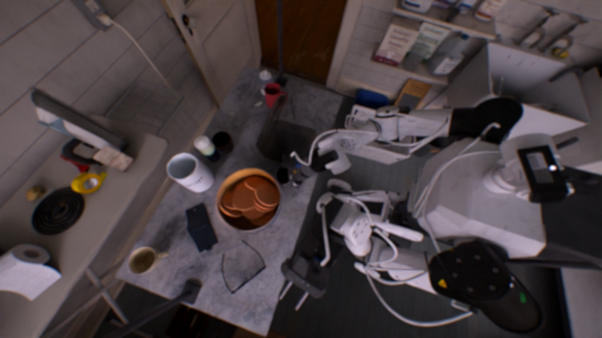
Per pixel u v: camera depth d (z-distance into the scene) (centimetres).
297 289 137.9
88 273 80.5
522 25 116.5
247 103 98.0
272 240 75.0
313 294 43.3
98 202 66.0
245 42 168.7
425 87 169.7
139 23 90.4
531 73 127.0
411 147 173.8
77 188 61.5
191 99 140.1
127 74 92.7
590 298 128.0
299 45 230.4
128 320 115.3
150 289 66.5
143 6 89.6
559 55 109.6
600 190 39.2
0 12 54.8
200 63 123.3
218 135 81.5
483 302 32.7
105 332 121.9
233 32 147.5
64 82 72.3
